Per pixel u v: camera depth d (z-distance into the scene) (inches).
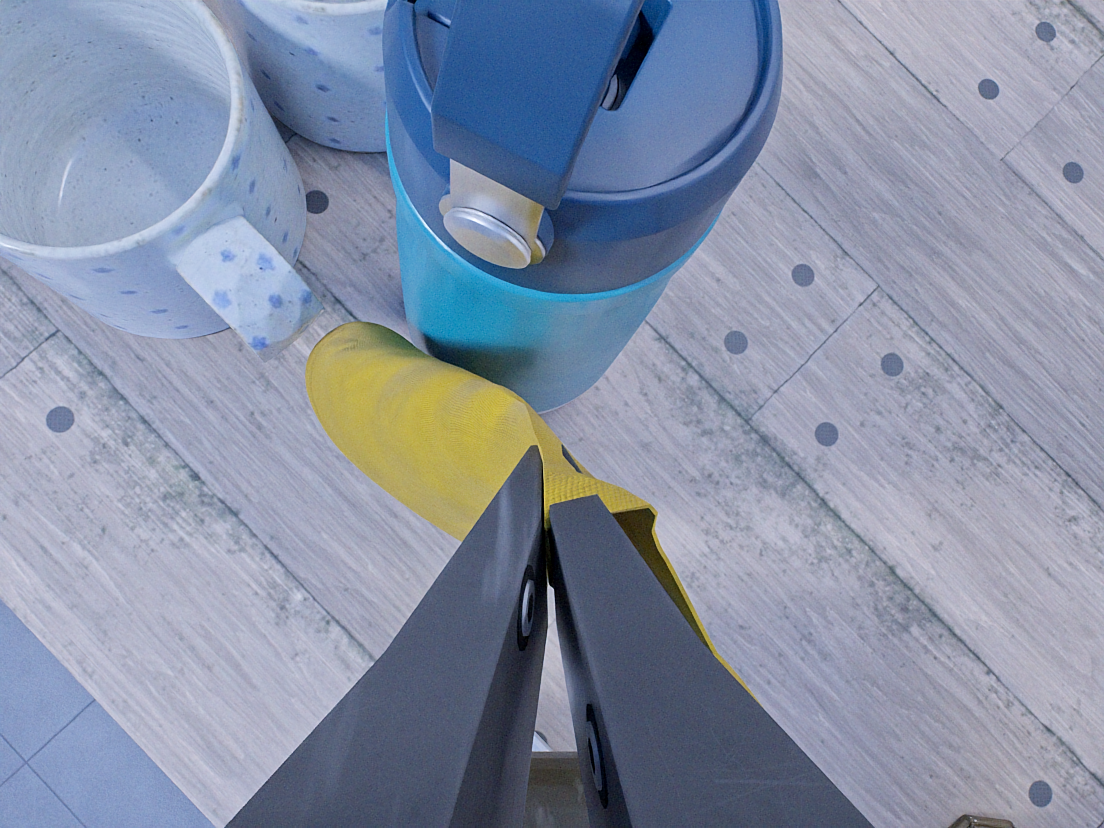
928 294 13.14
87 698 41.04
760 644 12.09
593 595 3.06
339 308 12.14
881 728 12.10
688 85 5.22
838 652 12.19
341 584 11.60
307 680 11.38
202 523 11.52
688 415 12.46
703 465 12.37
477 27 3.55
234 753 11.15
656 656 2.77
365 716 2.59
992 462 12.85
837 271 13.03
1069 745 12.35
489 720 2.71
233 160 8.91
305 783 2.38
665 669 2.72
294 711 11.30
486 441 4.73
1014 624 12.52
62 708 40.86
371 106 11.14
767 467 12.47
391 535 11.76
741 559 12.23
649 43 5.78
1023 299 13.30
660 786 2.32
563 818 6.36
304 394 11.91
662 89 5.20
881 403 12.80
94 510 11.40
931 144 13.52
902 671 12.25
